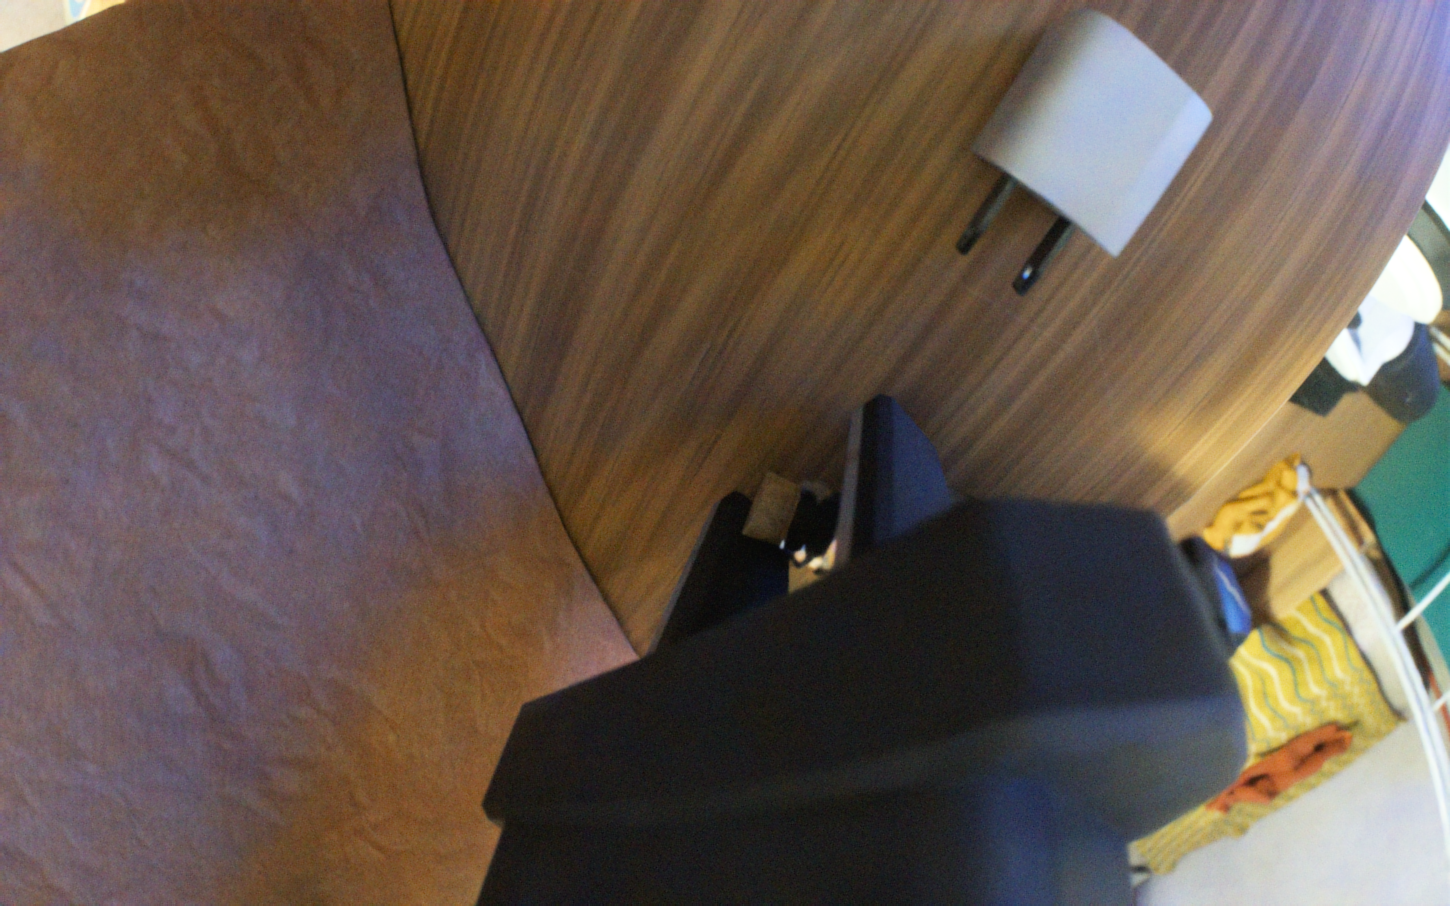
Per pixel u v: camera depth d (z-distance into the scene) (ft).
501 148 0.342
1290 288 0.255
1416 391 1.087
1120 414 0.354
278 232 0.248
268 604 0.236
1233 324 0.287
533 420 0.486
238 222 0.216
